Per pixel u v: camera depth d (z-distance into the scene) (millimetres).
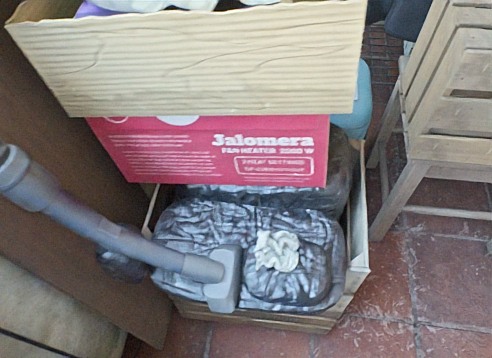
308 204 663
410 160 905
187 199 696
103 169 736
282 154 576
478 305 1116
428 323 1095
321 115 498
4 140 498
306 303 566
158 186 750
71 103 529
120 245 515
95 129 585
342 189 656
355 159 809
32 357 657
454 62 661
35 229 560
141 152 620
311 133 529
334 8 367
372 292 1145
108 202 758
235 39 410
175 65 450
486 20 644
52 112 587
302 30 390
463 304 1119
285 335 1087
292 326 1040
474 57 610
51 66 477
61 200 446
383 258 1202
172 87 479
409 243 1229
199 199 694
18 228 528
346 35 389
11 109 508
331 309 842
